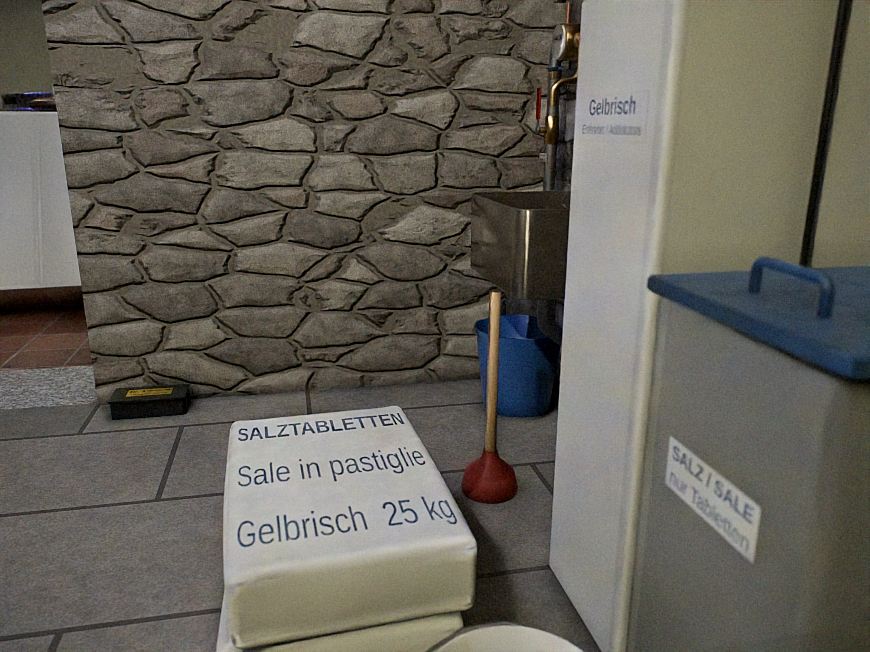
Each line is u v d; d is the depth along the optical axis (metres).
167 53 1.820
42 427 1.880
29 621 1.146
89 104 1.814
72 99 1.802
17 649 1.085
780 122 0.843
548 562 1.310
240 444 1.243
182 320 2.013
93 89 1.806
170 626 1.137
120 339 1.991
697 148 0.830
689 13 0.784
